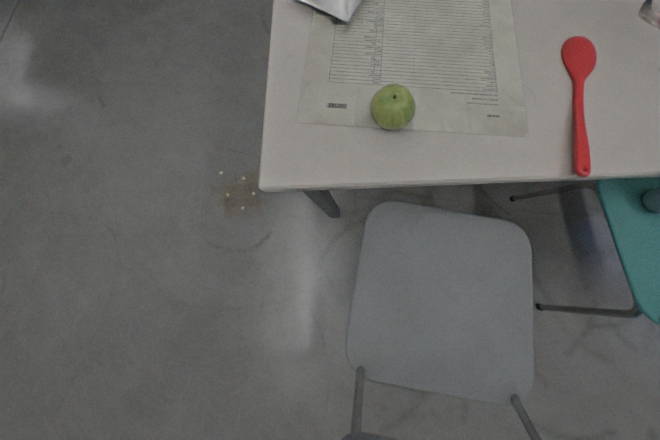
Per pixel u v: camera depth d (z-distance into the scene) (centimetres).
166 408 93.0
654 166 44.6
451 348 61.2
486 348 61.4
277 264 107.8
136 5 146.2
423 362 60.3
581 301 105.9
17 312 100.9
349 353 60.5
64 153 120.0
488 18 53.4
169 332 99.9
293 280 106.1
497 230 69.4
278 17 52.5
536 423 93.8
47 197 114.0
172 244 109.3
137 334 99.5
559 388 97.0
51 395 93.4
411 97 40.5
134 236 109.9
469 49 51.0
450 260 67.0
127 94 129.6
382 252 67.2
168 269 106.4
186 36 140.6
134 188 115.9
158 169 118.7
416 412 94.1
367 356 60.4
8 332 98.9
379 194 117.3
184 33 141.2
